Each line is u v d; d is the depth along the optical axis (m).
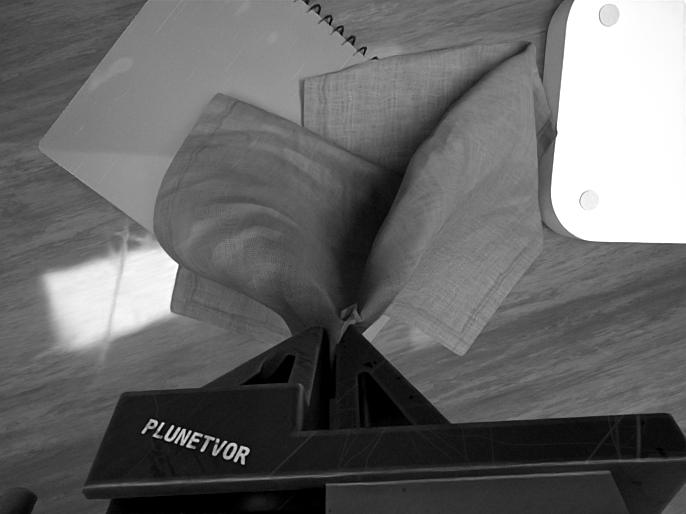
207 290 0.269
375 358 0.114
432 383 0.305
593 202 0.276
